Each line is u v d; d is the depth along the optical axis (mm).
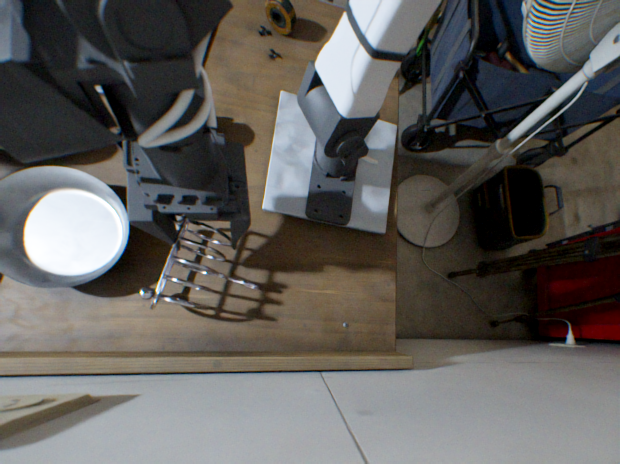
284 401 230
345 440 155
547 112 772
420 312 1452
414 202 1440
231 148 314
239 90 427
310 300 431
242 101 427
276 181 421
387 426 178
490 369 434
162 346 378
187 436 155
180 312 386
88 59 145
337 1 1464
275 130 427
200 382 294
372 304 455
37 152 170
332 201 430
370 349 448
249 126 427
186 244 394
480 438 162
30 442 143
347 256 450
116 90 174
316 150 426
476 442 156
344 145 328
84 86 160
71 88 151
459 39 1038
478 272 1275
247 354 363
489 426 182
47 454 131
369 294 455
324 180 429
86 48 147
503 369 437
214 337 395
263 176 427
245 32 436
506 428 179
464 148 1592
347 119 293
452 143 1574
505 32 1285
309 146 438
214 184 276
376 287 458
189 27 145
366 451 142
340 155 341
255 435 159
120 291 371
